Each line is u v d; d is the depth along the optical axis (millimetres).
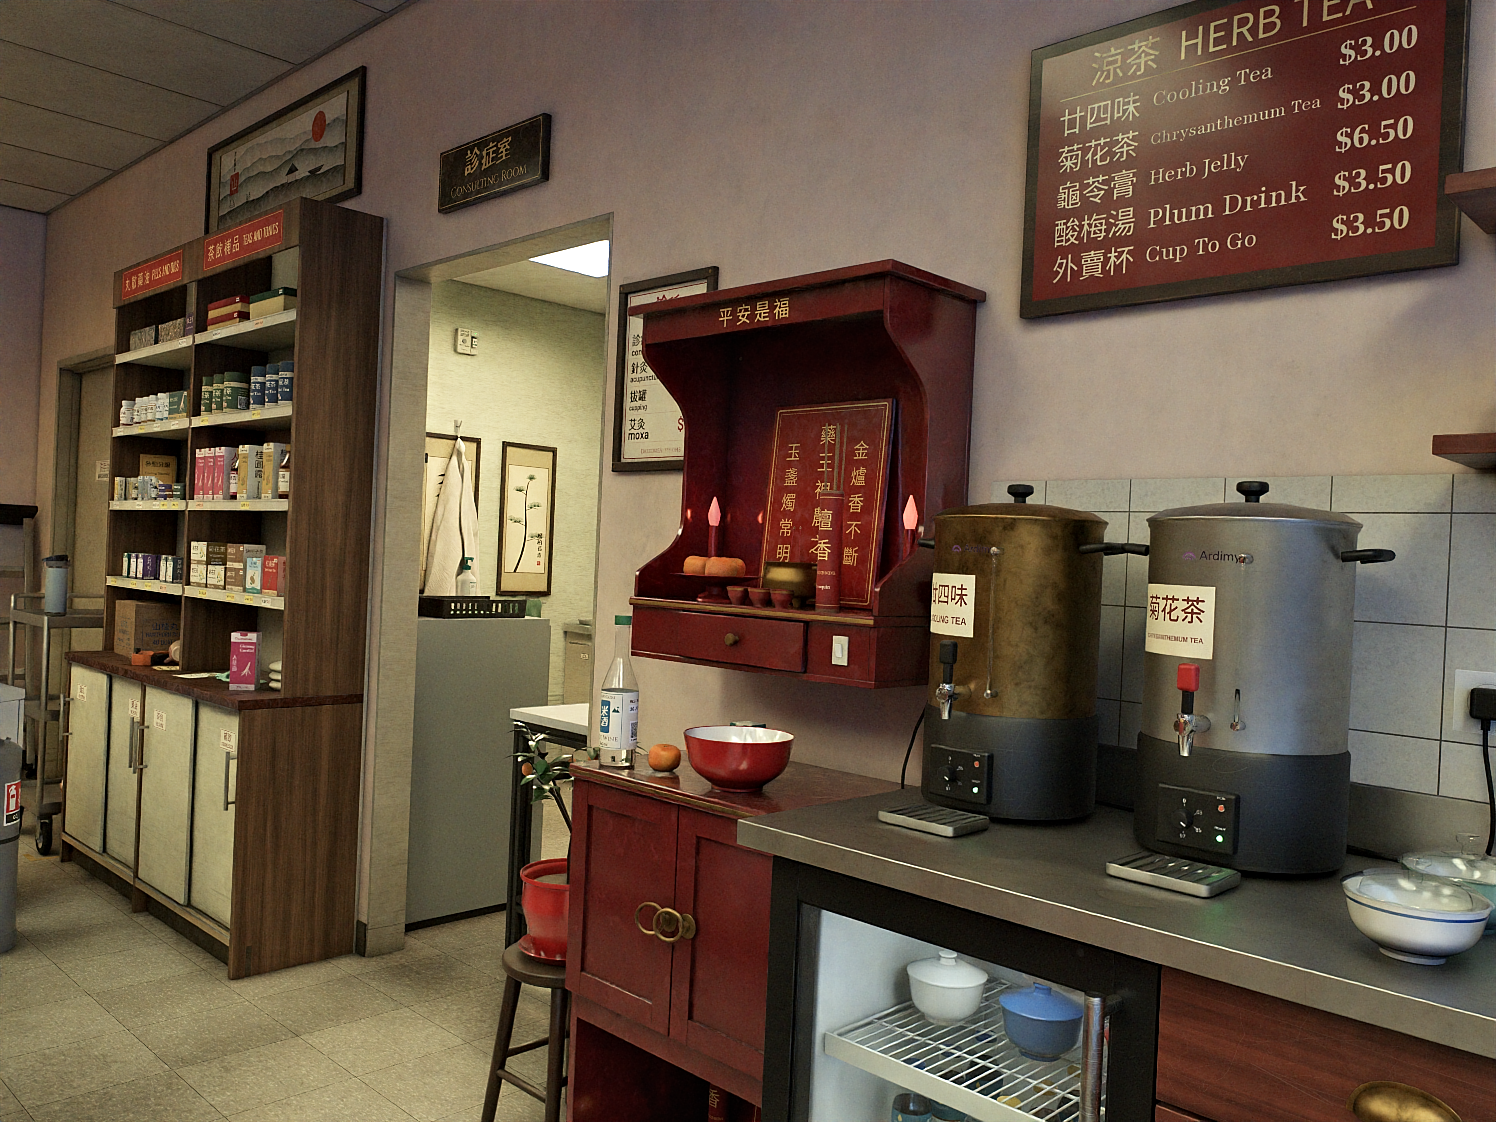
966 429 2089
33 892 4060
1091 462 1938
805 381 2366
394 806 3612
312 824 3493
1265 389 1745
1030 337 2025
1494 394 1539
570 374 6428
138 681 3914
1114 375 1914
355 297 3530
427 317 3633
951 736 1717
